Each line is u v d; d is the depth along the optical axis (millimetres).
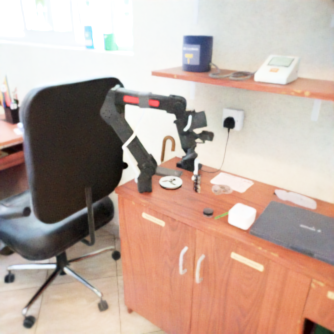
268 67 1048
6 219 1190
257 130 1317
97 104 1228
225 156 1453
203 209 1125
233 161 1437
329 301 883
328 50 1066
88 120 1221
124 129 1155
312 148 1208
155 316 1440
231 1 1202
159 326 1449
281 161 1300
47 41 2128
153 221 1220
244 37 1219
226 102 1358
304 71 1133
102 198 1480
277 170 1324
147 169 1202
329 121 1140
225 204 1192
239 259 1026
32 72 2147
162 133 1635
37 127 1048
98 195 1445
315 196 1264
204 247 1103
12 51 2205
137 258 1369
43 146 1096
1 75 2405
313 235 984
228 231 1039
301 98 1170
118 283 1797
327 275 865
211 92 1385
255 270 1002
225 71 1241
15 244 1368
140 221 1269
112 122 1151
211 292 1160
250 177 1412
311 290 905
